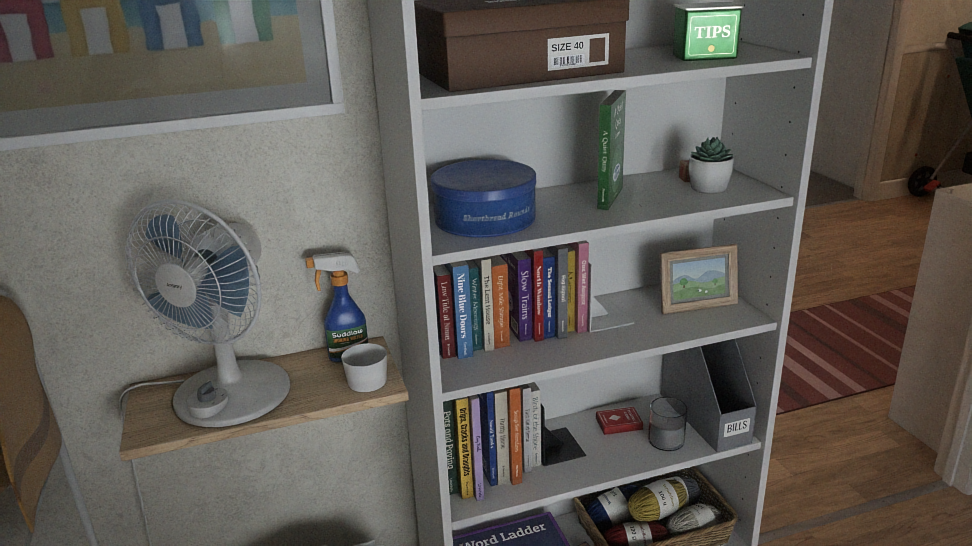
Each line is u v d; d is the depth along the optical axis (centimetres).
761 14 150.3
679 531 180.7
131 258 131.6
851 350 339.3
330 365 156.1
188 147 139.3
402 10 112.7
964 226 250.7
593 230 138.7
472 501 159.8
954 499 255.0
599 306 164.9
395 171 138.5
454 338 151.7
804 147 145.0
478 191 133.4
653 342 155.6
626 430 178.7
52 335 144.6
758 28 151.8
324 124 145.3
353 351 150.7
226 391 142.1
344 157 148.9
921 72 477.7
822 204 501.3
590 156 161.3
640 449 173.0
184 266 131.2
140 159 137.6
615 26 129.1
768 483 265.2
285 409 142.7
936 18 465.7
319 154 147.2
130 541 166.4
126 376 152.0
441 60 124.4
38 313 142.3
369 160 150.7
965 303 255.1
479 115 150.4
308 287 156.8
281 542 178.8
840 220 476.6
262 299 154.7
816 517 249.7
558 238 137.0
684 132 166.2
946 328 263.9
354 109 146.0
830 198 511.7
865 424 292.7
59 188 135.3
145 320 149.0
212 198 144.1
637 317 165.3
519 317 155.5
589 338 158.0
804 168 146.6
